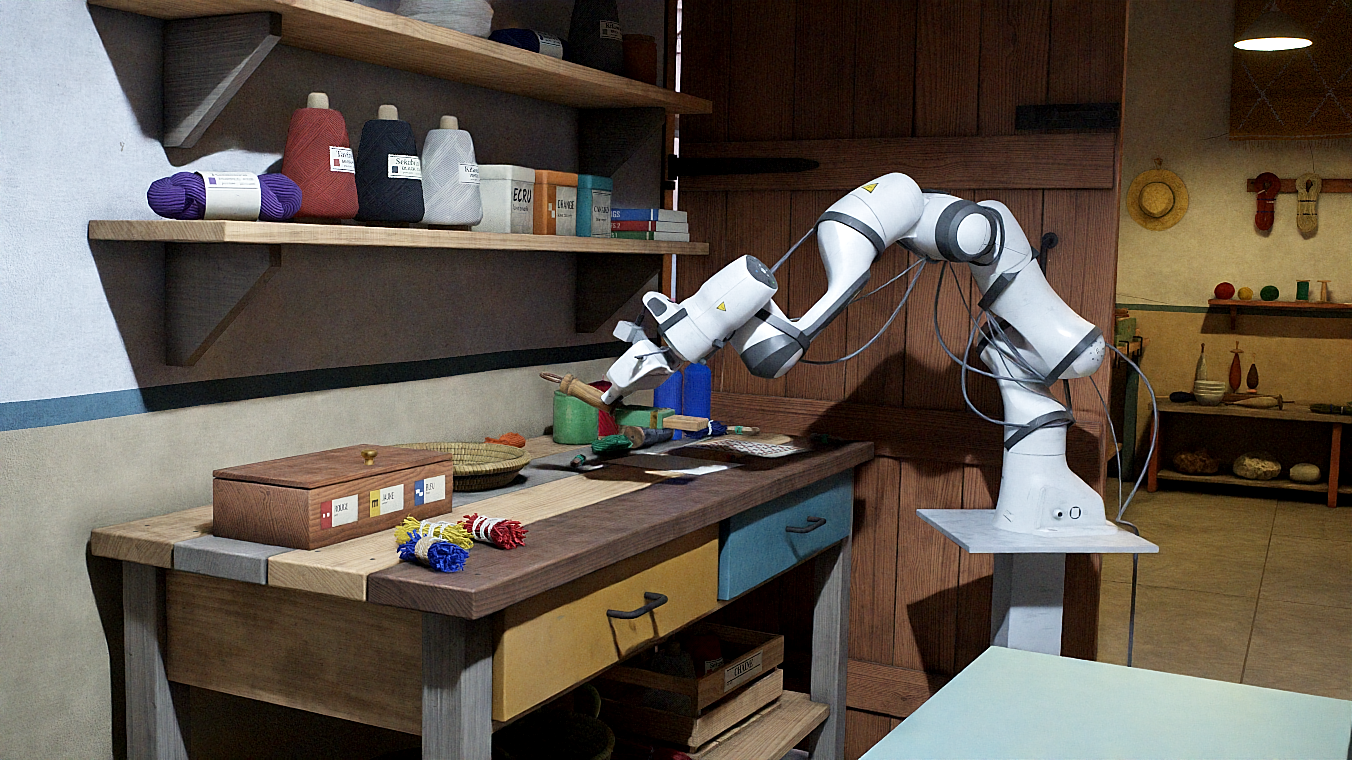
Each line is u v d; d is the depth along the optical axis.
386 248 2.275
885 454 2.945
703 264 3.164
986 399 2.834
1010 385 2.428
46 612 1.696
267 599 1.662
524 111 2.635
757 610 3.152
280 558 1.593
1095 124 2.663
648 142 3.117
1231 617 4.434
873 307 2.951
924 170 2.856
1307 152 6.857
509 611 1.568
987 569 2.858
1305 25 6.752
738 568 2.189
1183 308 7.179
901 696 2.963
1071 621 2.771
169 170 1.836
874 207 2.174
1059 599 2.430
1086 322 2.344
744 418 3.119
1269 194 6.873
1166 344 7.229
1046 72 2.724
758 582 2.272
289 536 1.648
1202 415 7.175
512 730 2.222
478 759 1.554
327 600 1.619
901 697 2.963
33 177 1.640
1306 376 6.935
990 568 2.854
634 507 1.974
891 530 2.964
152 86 1.799
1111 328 2.692
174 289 1.828
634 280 2.790
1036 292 2.332
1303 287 6.802
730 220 3.120
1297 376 6.954
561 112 2.760
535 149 2.680
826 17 2.963
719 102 3.114
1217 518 6.216
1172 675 1.499
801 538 2.451
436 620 1.528
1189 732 1.313
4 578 1.636
